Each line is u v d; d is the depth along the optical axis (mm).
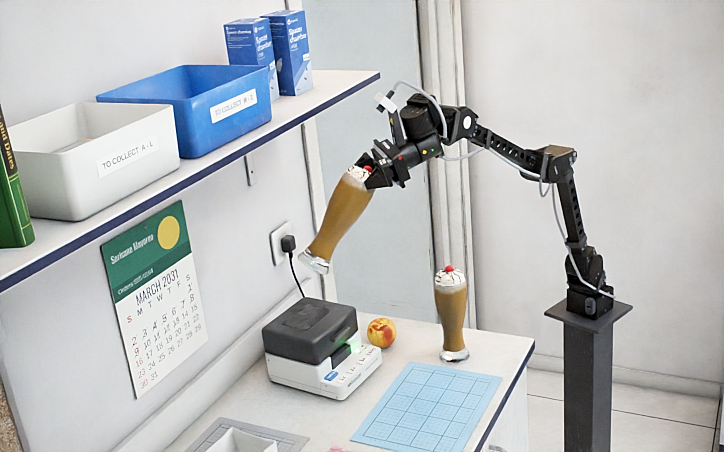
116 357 1530
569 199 2081
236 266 1854
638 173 2923
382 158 1563
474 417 1654
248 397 1799
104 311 1492
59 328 1399
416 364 1854
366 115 3149
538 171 1911
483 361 1847
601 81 2858
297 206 2072
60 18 1345
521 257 3251
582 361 2324
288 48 1641
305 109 1571
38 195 1119
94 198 1128
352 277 3472
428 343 1939
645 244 3010
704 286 2974
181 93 1567
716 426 2965
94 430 1494
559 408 3149
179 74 1560
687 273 2983
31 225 1061
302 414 1723
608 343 2333
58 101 1356
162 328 1634
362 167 1635
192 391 1718
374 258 3385
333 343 1783
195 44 1659
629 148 2903
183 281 1680
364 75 1800
